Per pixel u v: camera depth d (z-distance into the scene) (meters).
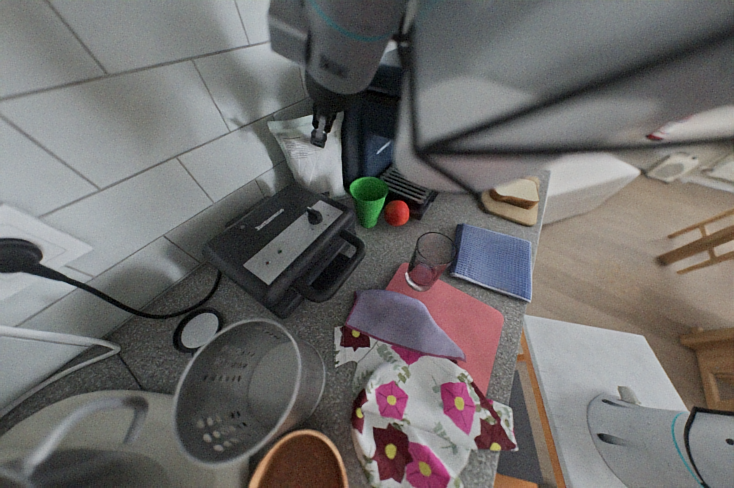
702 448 0.275
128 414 0.257
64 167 0.232
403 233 0.483
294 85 0.418
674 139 0.075
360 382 0.299
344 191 0.556
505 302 0.384
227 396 0.250
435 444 0.266
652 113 0.082
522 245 0.443
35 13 0.182
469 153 0.104
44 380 0.305
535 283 1.394
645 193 1.971
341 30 0.166
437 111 0.109
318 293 0.295
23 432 0.246
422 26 0.126
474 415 0.277
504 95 0.095
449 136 0.100
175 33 0.255
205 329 0.349
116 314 0.342
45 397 0.295
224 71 0.313
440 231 0.487
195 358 0.199
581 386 0.437
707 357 1.094
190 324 0.354
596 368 0.457
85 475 0.140
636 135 2.084
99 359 0.319
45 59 0.195
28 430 0.247
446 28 0.110
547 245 1.589
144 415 0.201
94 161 0.248
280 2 0.173
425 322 0.333
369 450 0.253
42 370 0.297
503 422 0.275
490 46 0.092
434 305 0.376
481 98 0.099
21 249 0.215
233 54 0.312
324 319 0.363
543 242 1.606
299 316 0.366
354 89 0.235
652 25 0.064
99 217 0.274
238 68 0.326
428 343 0.323
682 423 0.304
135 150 0.273
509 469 0.655
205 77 0.298
